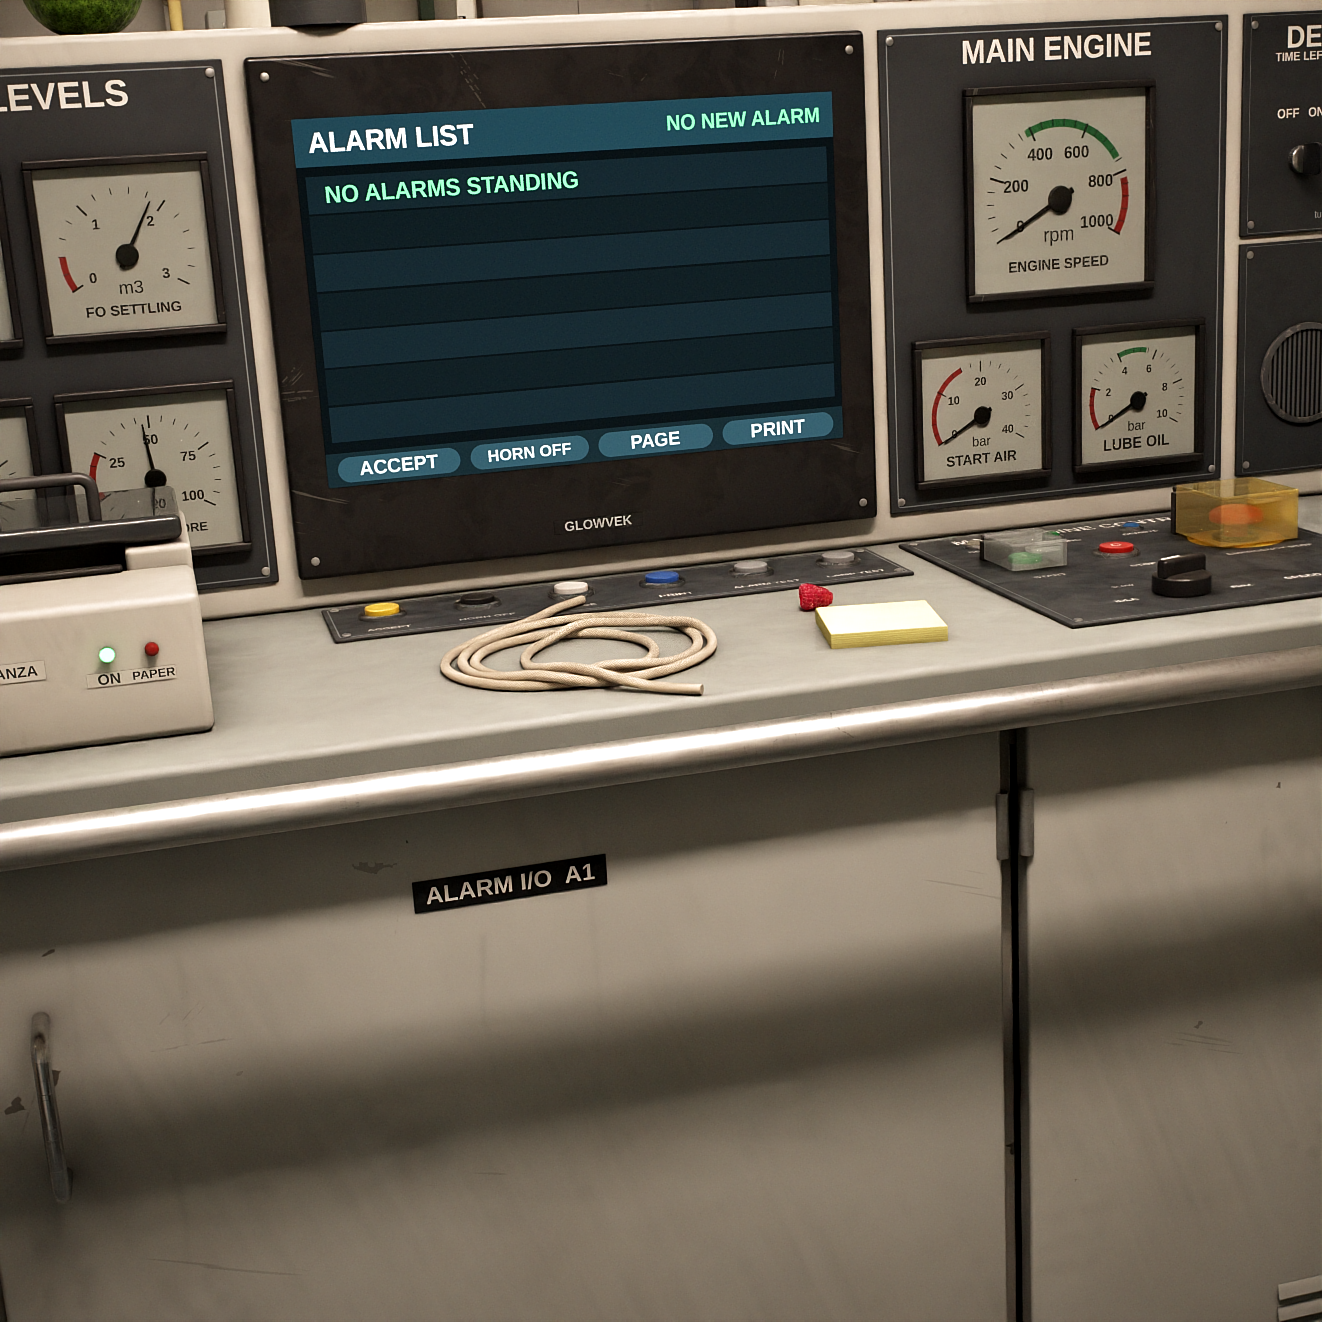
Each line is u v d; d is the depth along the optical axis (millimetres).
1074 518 1590
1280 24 1533
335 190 1360
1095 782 1270
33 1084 1126
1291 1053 1364
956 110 1478
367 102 1353
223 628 1397
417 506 1429
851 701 1176
